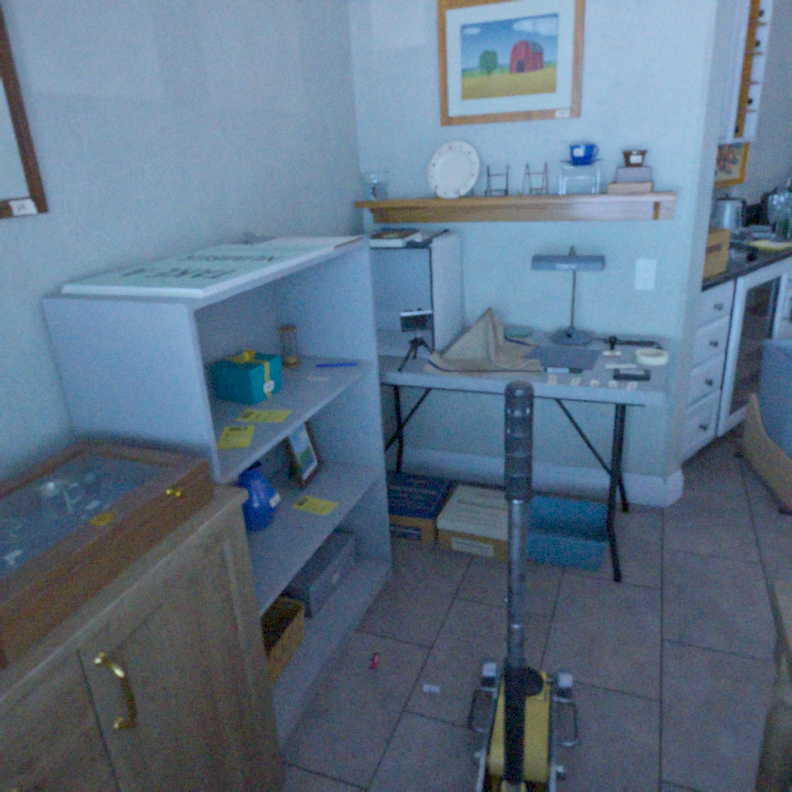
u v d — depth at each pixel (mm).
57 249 1356
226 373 1727
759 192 4084
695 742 1658
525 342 2439
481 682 1880
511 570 1111
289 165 2171
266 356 1797
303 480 2051
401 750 1683
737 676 1850
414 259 2668
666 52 2153
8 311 1264
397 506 2531
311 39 2235
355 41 2502
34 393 1333
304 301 2054
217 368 1735
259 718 1400
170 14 1603
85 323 1291
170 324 1213
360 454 2186
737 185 3749
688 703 1772
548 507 2582
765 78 3761
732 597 2162
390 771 1628
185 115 1683
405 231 2440
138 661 1037
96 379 1336
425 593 2267
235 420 1636
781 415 2701
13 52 1230
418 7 2378
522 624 1153
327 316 2043
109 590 984
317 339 2087
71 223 1383
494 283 2642
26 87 1261
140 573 1020
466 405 2884
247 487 1792
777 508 2649
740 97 2974
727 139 2949
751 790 1530
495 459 2922
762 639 1978
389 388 2996
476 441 2930
